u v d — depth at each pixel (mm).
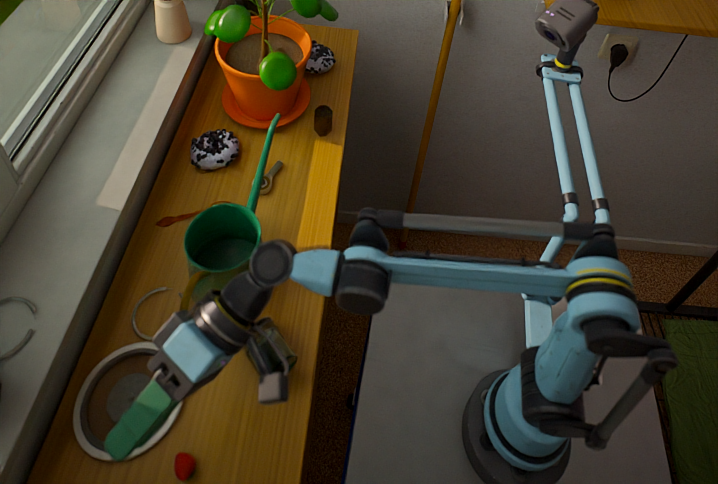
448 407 889
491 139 1681
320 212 933
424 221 612
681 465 1457
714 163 1719
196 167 971
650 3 1172
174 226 884
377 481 807
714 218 1909
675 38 1405
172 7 999
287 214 923
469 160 1749
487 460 804
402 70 1509
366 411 872
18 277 696
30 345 641
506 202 1889
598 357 603
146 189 946
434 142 1699
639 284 1938
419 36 1429
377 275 597
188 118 1050
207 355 548
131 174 824
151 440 669
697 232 1968
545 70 947
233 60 1012
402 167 1784
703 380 1621
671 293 1926
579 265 578
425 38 1433
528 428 733
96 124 884
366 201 1913
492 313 1010
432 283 621
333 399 1569
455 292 1031
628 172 1762
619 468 853
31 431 661
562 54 929
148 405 554
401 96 1574
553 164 1748
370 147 1724
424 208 1928
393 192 1874
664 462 866
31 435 662
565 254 1992
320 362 1636
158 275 824
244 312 585
